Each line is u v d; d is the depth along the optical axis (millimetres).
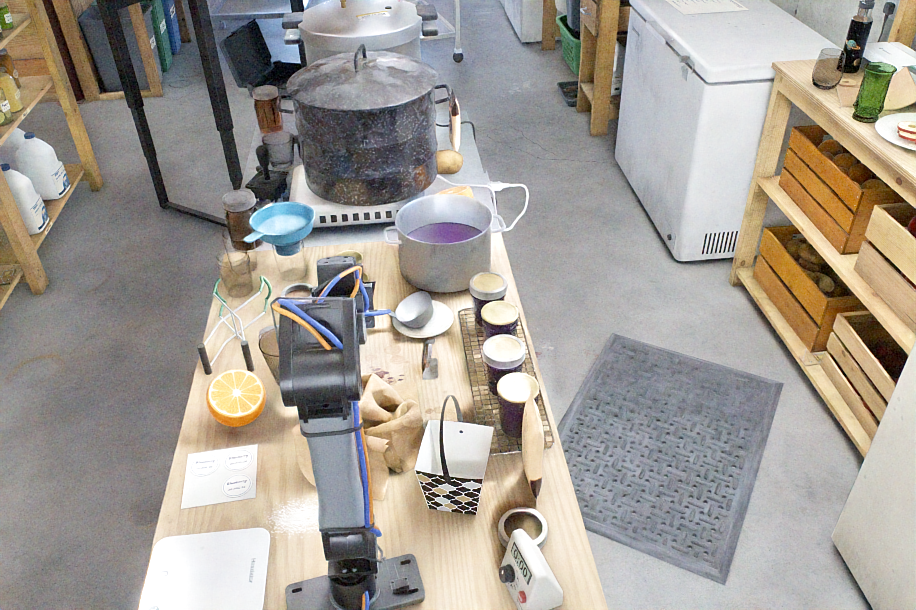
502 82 4896
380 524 1180
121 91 4852
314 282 1698
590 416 2525
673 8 3235
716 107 2771
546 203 3661
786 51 2792
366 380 1336
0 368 2815
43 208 3350
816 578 2044
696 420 2498
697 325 2901
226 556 1121
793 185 2638
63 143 4349
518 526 1170
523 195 3729
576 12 4600
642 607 1992
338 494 957
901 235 2088
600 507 2234
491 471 1258
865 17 2371
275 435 1335
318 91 1669
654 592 2025
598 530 2175
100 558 2155
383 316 1594
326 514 971
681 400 2585
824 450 2396
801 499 2250
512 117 4462
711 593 2018
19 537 2219
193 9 2887
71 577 2109
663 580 2052
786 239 2884
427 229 1725
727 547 2113
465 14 6050
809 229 2503
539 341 2853
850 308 2524
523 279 3171
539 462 1151
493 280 1490
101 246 3465
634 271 3194
